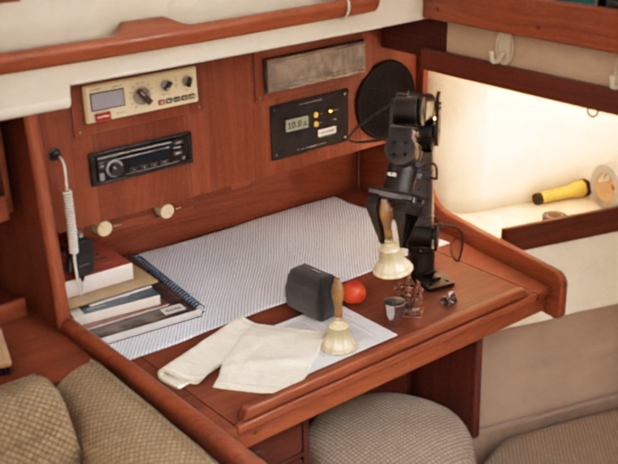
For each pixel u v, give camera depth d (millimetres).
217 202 2753
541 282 2446
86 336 2104
